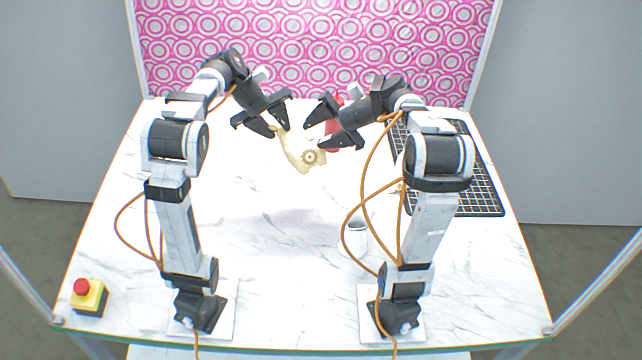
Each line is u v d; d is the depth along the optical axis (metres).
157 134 0.567
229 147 1.218
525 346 0.886
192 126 0.569
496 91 1.462
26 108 1.516
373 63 1.315
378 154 1.233
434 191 0.581
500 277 0.944
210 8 1.164
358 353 0.825
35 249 1.724
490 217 1.080
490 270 0.958
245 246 0.974
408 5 1.164
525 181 1.803
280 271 0.932
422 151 0.565
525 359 1.497
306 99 1.414
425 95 1.404
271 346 0.804
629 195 1.857
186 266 0.701
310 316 0.857
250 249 0.969
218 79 0.694
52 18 1.230
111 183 1.090
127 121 1.590
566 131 1.579
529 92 1.454
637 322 1.598
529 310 0.880
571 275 1.797
